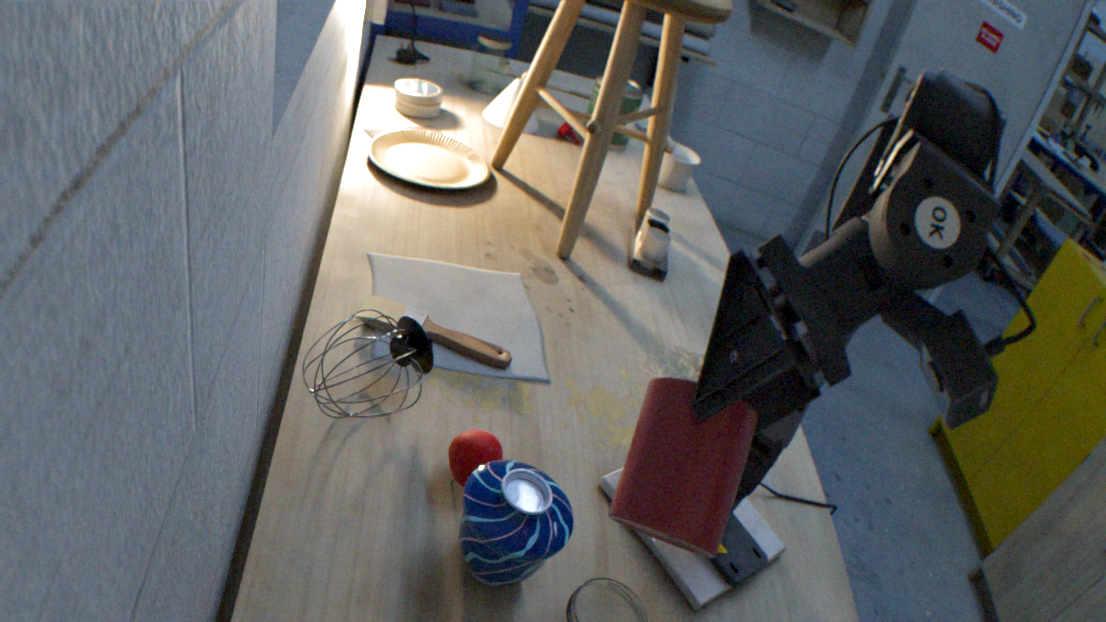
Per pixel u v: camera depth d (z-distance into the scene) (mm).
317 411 822
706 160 2592
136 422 319
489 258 1009
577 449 798
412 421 816
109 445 288
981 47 1488
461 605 684
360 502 751
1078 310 1250
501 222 1072
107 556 314
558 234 1062
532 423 819
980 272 2997
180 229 323
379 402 828
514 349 891
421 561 711
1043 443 1449
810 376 371
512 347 893
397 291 951
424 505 749
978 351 256
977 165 238
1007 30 1364
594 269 1011
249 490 804
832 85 2078
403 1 1613
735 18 2057
